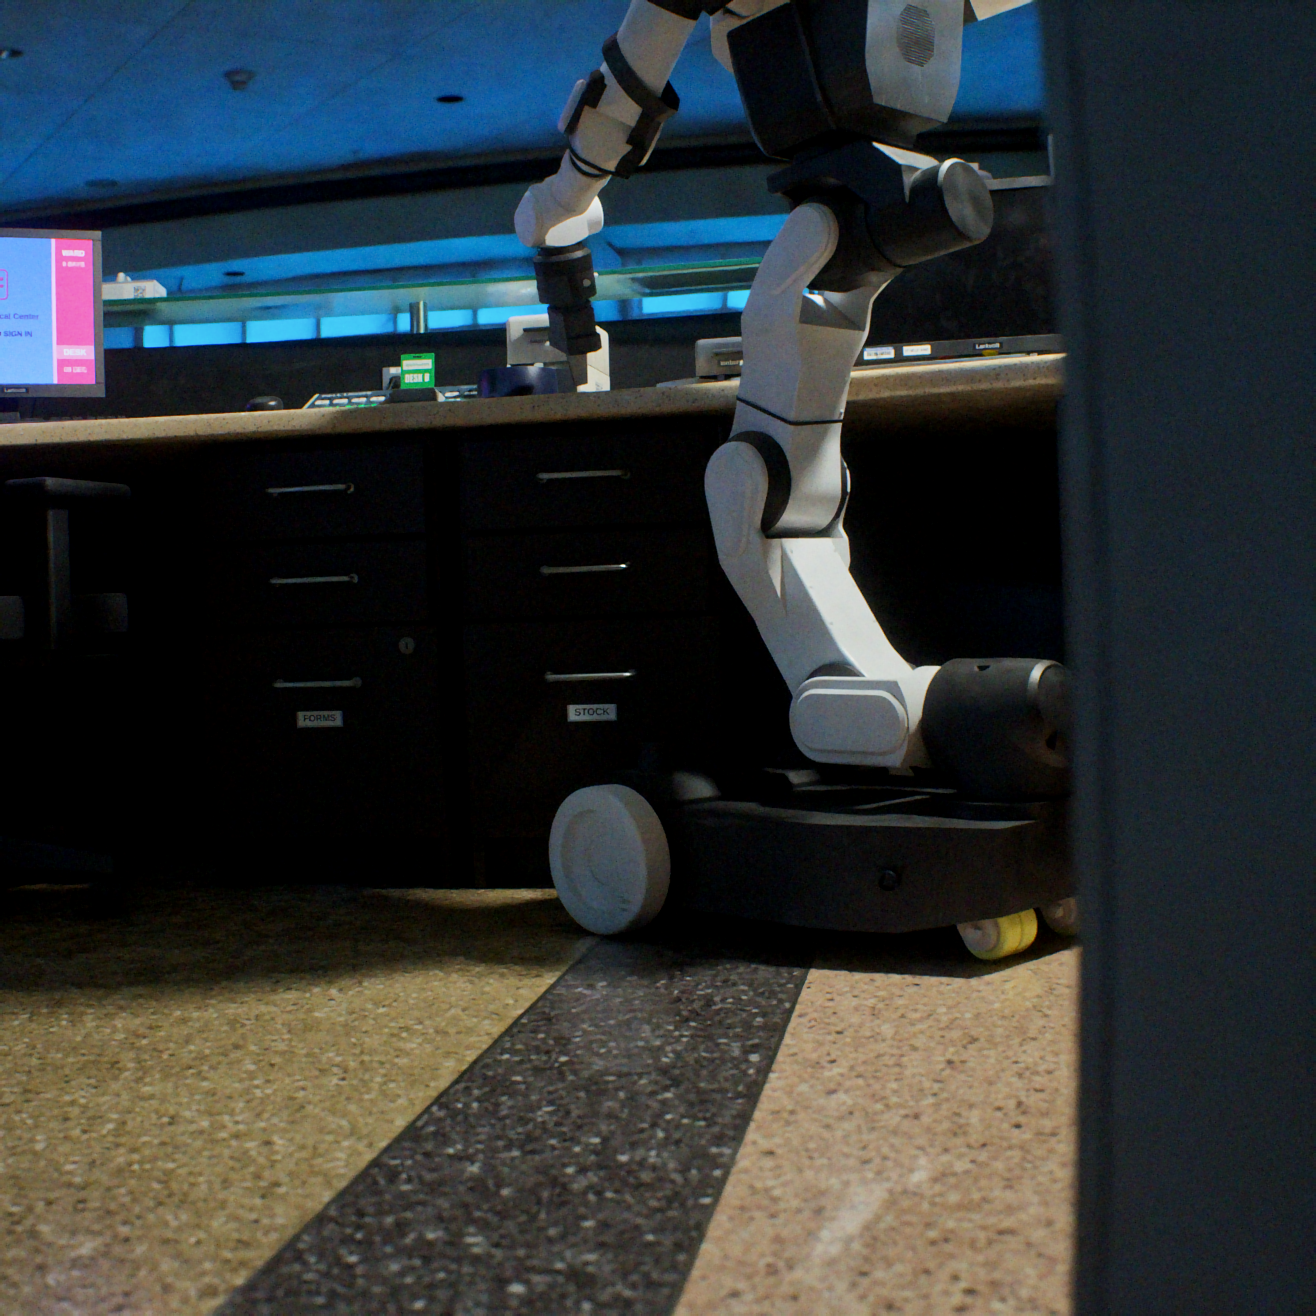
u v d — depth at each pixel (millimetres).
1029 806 1993
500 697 2618
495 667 2617
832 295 2366
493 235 10860
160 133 9785
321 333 11942
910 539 3138
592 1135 1407
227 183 11136
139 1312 1031
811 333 2256
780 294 2238
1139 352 513
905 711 2105
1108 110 516
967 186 2103
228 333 12061
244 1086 1566
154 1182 1289
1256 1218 481
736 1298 1054
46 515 2370
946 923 1975
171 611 3318
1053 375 2255
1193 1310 504
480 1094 1536
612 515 2586
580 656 2600
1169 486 506
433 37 8382
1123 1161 534
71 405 3266
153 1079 1588
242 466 2657
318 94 9254
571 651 2601
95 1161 1337
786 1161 1323
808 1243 1145
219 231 11171
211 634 2673
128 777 3312
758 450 2289
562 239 2480
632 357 3276
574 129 2256
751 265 3122
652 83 2177
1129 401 519
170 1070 1620
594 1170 1317
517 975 2031
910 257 2156
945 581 3117
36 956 2167
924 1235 1148
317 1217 1215
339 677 2649
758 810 2189
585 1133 1413
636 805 2218
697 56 8913
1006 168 10301
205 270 11429
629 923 2211
